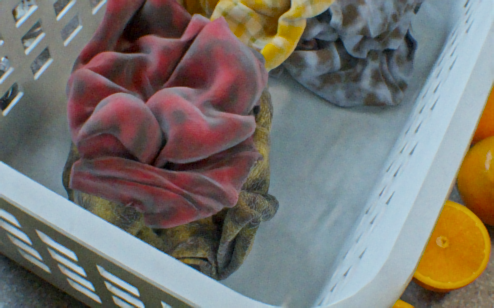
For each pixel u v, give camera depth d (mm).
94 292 489
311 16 582
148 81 520
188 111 474
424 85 674
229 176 485
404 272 330
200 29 534
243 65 504
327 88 659
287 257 585
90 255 334
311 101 669
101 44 520
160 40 522
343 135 651
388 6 642
